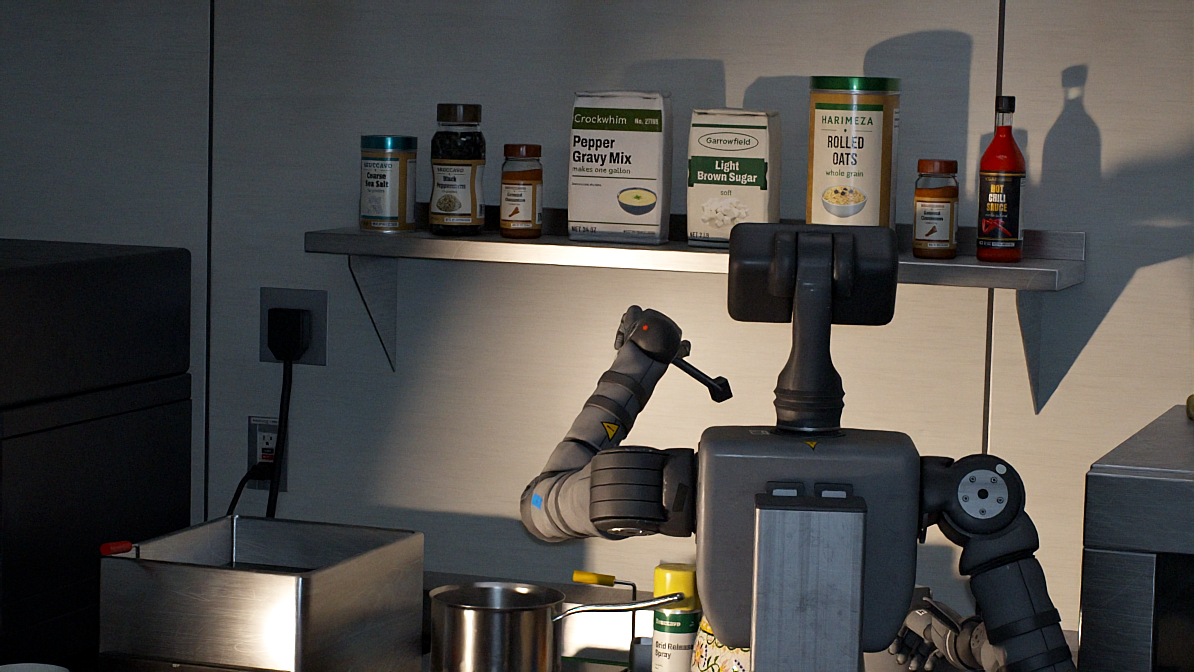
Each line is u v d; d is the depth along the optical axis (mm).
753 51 4088
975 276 3803
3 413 3823
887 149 3898
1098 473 3176
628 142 4023
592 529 3092
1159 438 3456
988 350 4009
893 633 2969
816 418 3005
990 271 3795
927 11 3998
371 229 4156
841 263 2988
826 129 3894
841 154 3885
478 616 3667
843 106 3879
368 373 4335
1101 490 3175
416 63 4266
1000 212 3849
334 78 4314
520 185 4083
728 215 3977
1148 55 3899
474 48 4233
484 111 4236
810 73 4062
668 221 4054
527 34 4203
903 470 2950
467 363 4278
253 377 4401
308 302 4358
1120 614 3179
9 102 4508
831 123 3889
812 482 2955
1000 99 3855
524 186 4084
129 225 4453
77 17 4454
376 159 4144
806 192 4079
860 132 3879
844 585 2870
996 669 3159
